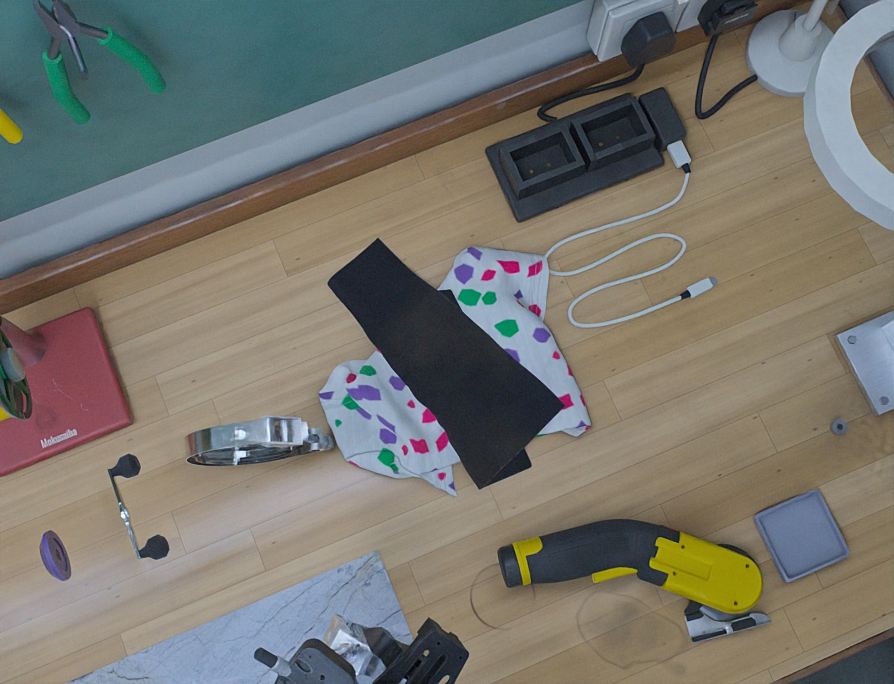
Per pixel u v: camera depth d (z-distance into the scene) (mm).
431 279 1103
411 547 1038
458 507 1048
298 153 1070
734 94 1155
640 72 1096
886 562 1038
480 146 1139
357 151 1083
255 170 1066
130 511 1044
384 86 1013
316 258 1108
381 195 1125
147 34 745
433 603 1026
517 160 1120
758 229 1119
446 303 1065
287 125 1007
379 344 1065
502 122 1146
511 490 1052
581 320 1094
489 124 1139
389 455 1040
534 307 1095
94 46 733
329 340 1087
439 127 1096
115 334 1087
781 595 1030
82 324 1069
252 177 1078
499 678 1010
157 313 1092
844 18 1178
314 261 1107
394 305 1085
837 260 1111
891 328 1064
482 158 1136
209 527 1041
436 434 1057
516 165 1119
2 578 1028
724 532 1044
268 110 909
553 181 1098
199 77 821
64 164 858
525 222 1119
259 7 768
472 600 1027
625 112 1119
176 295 1097
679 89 1156
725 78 1160
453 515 1046
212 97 855
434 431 1058
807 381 1080
